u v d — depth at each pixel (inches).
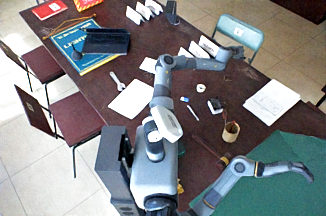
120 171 34.30
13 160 92.36
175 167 36.48
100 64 76.88
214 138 60.95
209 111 65.50
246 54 119.08
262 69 113.24
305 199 52.03
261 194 52.95
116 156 35.00
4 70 119.28
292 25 129.81
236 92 68.72
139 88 70.78
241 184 54.31
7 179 88.27
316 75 109.99
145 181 35.03
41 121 68.06
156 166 36.23
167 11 79.46
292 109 64.85
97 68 76.01
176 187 35.13
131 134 62.48
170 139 29.93
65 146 94.84
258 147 59.11
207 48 77.87
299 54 117.70
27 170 89.91
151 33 84.37
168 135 29.38
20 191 85.64
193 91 69.50
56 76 92.16
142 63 75.91
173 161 36.75
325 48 119.29
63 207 82.06
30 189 85.91
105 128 37.68
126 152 37.65
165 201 34.26
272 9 138.19
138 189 34.70
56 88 111.56
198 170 56.51
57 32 85.77
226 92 68.85
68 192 84.82
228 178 42.10
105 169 33.97
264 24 131.16
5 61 122.81
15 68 119.76
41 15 91.32
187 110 65.95
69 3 96.45
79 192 84.67
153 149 33.98
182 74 73.27
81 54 77.05
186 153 58.99
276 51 119.44
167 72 47.29
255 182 54.44
